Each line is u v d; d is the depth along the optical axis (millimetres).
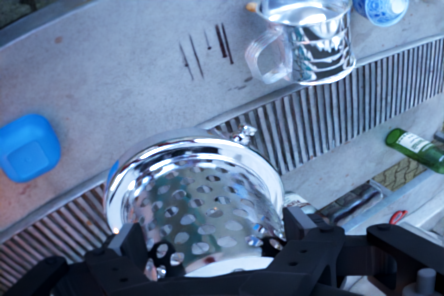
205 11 459
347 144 891
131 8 388
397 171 3008
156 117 533
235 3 478
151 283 82
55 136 428
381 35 710
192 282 99
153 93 502
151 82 488
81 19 353
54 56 363
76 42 372
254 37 543
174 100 534
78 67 398
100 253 117
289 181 846
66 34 354
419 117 1025
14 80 343
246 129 231
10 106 360
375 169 1056
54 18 332
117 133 506
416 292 96
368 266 131
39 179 456
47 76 375
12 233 445
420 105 986
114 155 526
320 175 906
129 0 377
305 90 686
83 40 377
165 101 525
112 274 92
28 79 357
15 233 445
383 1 540
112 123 489
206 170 205
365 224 1057
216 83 561
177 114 554
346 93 724
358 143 917
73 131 453
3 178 409
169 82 507
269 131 701
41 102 392
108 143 506
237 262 147
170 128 563
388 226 130
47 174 462
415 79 847
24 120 377
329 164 899
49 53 355
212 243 154
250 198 195
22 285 88
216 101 585
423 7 723
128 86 468
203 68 527
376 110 825
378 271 131
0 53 303
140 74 468
